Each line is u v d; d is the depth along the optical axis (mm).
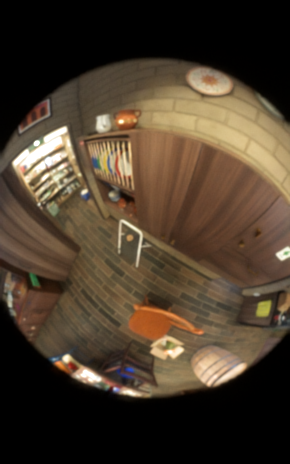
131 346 833
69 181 2277
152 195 537
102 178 756
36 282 607
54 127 311
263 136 132
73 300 1140
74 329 785
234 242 410
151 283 1520
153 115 373
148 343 900
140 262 1707
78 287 1305
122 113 292
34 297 461
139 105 326
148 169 419
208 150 225
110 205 1087
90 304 1183
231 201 297
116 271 1581
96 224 2068
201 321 1125
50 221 971
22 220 450
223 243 465
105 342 799
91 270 1527
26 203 472
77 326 851
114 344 809
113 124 518
